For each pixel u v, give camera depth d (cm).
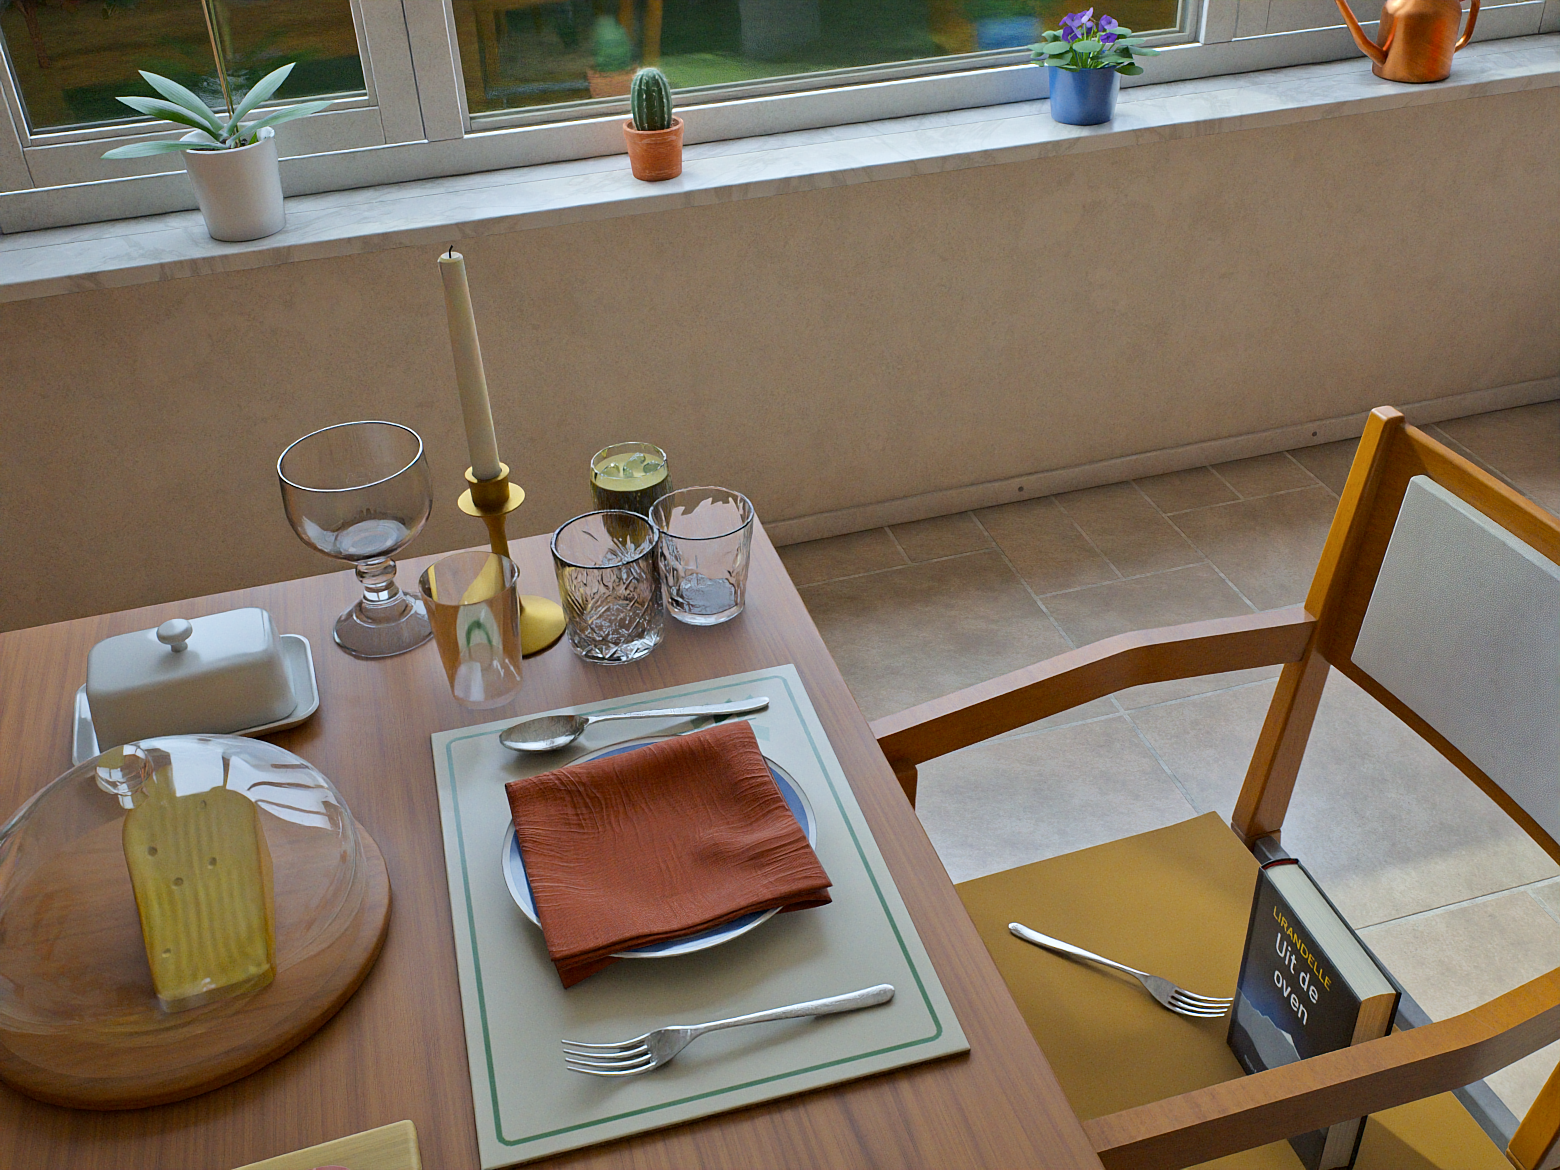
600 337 244.9
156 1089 86.7
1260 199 265.7
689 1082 86.8
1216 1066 122.3
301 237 212.5
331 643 125.2
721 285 245.9
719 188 223.4
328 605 129.9
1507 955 189.5
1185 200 261.6
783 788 104.4
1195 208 263.0
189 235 215.0
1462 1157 114.6
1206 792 216.4
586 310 241.7
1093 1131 93.9
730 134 240.3
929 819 214.2
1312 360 287.8
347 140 224.6
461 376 112.1
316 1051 90.4
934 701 129.1
